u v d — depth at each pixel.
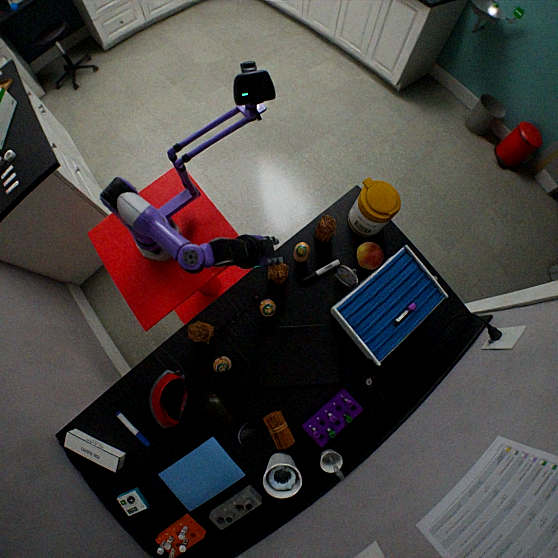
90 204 1.325
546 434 0.328
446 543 0.301
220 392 0.808
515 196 2.043
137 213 0.497
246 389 0.813
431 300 0.774
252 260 0.581
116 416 0.774
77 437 0.707
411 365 0.841
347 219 0.944
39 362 0.956
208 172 1.978
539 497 0.250
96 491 0.708
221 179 1.967
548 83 1.494
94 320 1.650
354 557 0.394
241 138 2.052
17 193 0.948
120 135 2.046
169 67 2.232
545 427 0.340
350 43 2.126
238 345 0.842
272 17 2.441
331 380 0.816
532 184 2.087
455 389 0.661
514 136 1.865
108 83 2.189
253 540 0.629
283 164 2.009
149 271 0.923
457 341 0.842
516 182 2.078
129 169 1.973
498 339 0.665
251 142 2.046
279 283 0.888
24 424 0.682
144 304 0.898
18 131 1.024
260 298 0.876
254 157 2.016
